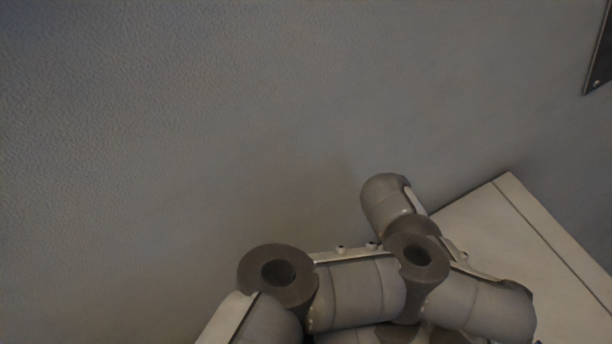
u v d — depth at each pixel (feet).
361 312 0.307
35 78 0.526
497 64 0.859
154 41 0.549
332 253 0.326
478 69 0.847
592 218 1.927
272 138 0.761
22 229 0.690
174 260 0.914
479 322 0.314
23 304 0.825
